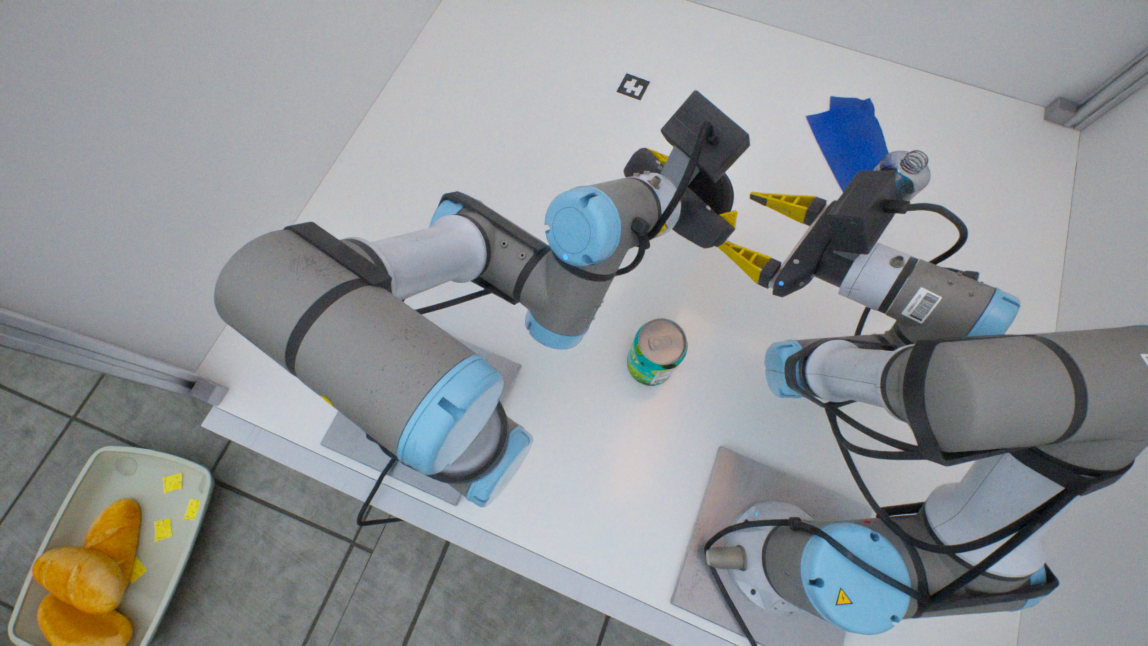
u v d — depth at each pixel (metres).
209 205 0.652
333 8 0.722
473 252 0.454
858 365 0.443
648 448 0.695
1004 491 0.403
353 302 0.293
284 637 1.295
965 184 0.826
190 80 0.571
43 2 0.431
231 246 0.709
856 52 0.913
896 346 0.520
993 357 0.322
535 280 0.467
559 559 0.652
